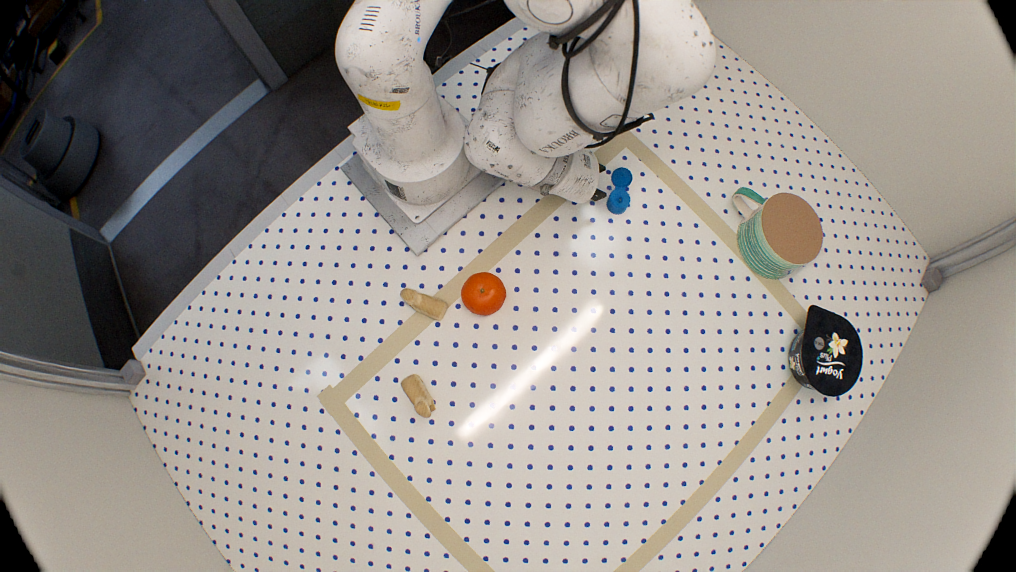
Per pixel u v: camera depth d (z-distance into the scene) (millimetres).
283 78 1637
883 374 521
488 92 461
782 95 642
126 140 1643
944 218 494
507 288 570
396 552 489
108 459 413
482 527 496
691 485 501
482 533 494
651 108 300
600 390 535
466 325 560
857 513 373
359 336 559
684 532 485
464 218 596
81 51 1899
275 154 1570
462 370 546
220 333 564
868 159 575
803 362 475
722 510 490
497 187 601
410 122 440
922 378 435
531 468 514
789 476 495
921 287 552
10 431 254
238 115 1626
